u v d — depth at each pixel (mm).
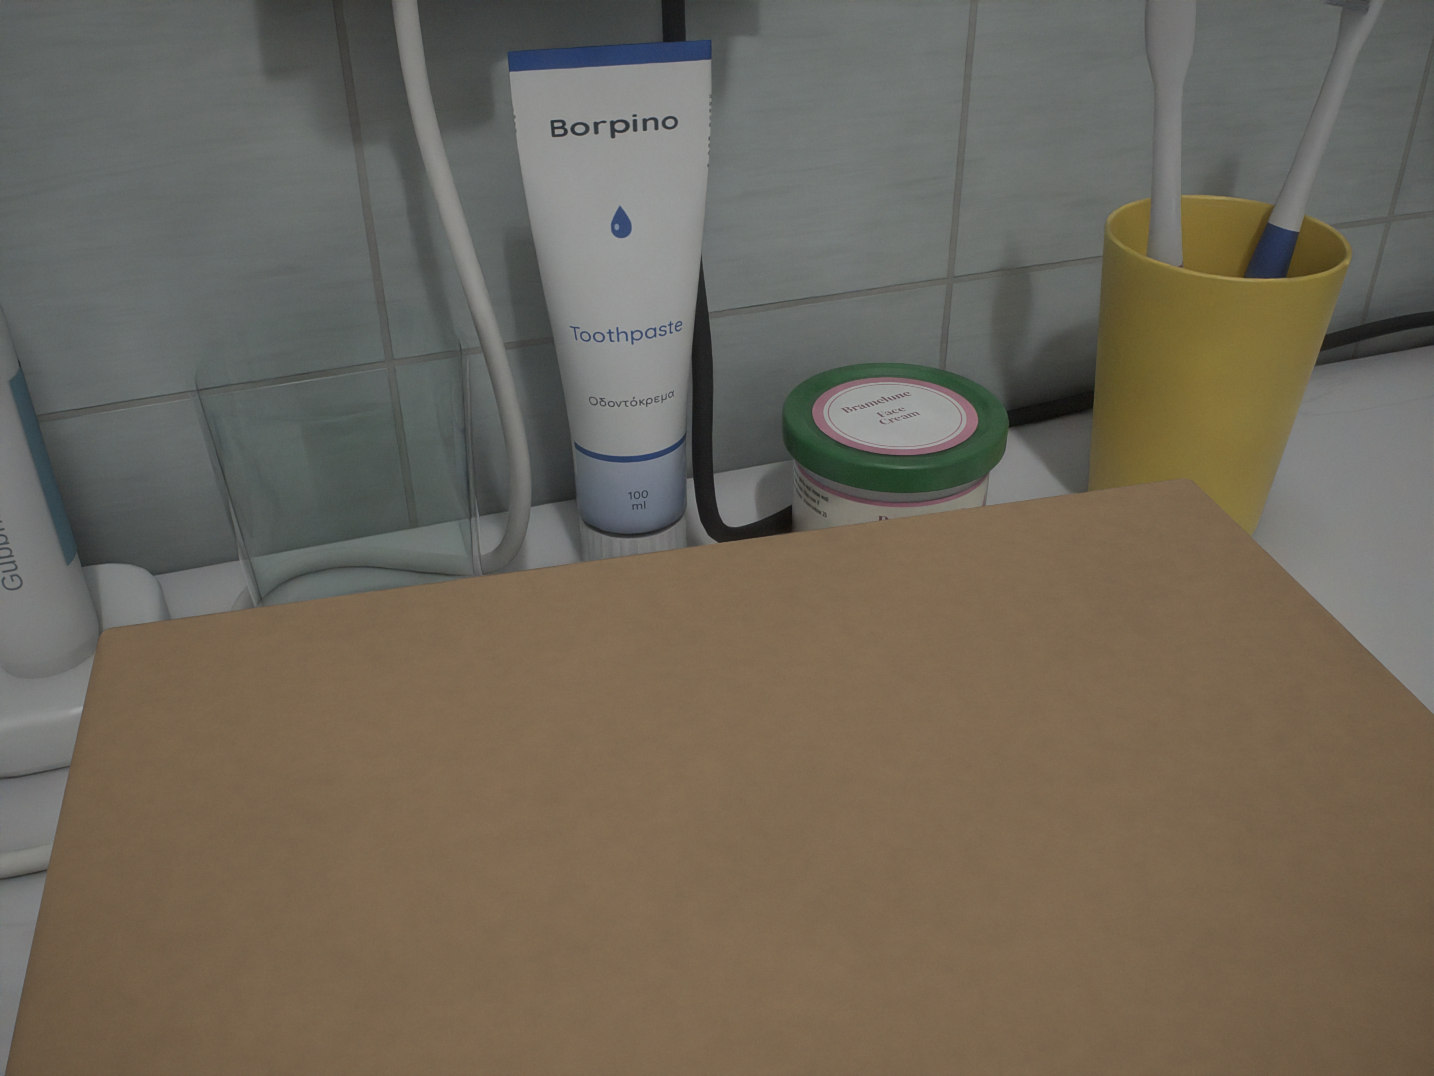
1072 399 523
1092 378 531
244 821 220
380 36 381
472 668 253
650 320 385
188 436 424
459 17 385
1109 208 492
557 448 470
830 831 217
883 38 429
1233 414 410
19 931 316
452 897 206
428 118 355
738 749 233
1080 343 520
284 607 270
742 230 449
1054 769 228
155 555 442
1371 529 456
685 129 367
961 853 212
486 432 458
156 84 368
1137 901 204
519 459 399
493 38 391
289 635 262
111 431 415
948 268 483
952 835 216
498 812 221
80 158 372
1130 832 216
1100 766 229
